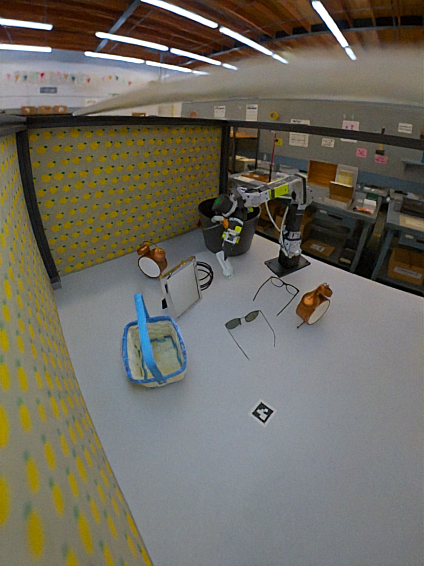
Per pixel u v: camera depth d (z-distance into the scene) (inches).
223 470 7.53
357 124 86.68
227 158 51.03
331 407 12.32
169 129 38.75
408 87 2.27
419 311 22.55
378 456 7.37
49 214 23.88
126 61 318.41
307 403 13.06
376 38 193.63
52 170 23.68
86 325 18.85
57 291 22.43
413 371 13.98
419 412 9.72
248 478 7.05
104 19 175.22
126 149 32.76
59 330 15.66
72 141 25.44
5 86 181.18
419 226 53.50
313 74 3.16
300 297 28.90
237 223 29.06
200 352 18.95
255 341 21.07
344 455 8.01
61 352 12.32
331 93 3.57
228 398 13.77
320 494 5.76
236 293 29.56
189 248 40.80
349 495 5.42
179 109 430.00
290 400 13.53
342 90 3.15
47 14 129.27
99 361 14.90
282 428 10.85
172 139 39.74
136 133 33.65
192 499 5.56
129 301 24.80
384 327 21.24
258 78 3.87
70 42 213.66
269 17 177.09
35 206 21.15
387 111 76.81
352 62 2.71
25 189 19.87
